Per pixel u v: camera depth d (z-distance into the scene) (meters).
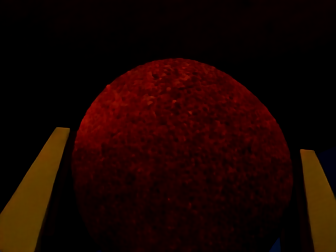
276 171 0.154
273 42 0.292
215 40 0.293
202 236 0.148
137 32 0.294
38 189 0.158
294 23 0.288
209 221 0.148
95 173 0.153
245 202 0.149
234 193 0.148
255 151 0.151
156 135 0.148
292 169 0.165
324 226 0.154
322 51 0.292
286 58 0.294
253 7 0.287
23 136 0.313
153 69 0.158
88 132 0.157
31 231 0.147
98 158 0.152
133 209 0.149
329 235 0.152
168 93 0.152
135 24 0.292
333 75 0.295
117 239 0.153
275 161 0.154
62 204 0.158
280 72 0.296
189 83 0.153
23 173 0.319
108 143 0.152
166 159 0.146
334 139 0.305
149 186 0.147
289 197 0.160
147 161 0.147
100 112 0.157
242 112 0.152
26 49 0.299
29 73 0.303
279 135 0.159
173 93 0.152
